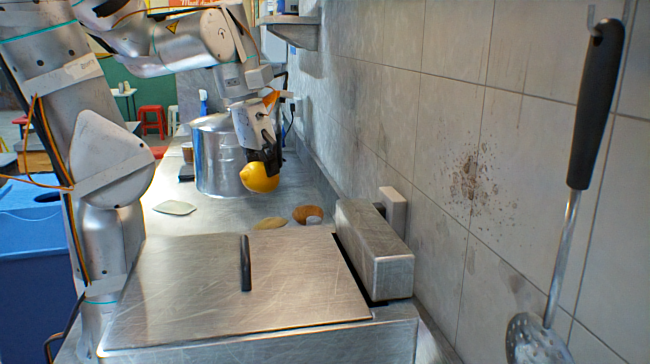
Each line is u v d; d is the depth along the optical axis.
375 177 1.005
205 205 1.474
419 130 0.753
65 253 1.582
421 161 0.751
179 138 2.404
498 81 0.521
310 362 0.484
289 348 0.473
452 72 0.629
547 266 0.452
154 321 0.478
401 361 0.511
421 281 0.774
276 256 0.623
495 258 0.545
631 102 0.346
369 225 0.596
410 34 0.770
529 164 0.473
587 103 0.308
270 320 0.483
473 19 0.568
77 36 0.577
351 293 0.536
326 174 1.494
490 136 0.543
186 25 0.783
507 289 0.522
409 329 0.500
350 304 0.514
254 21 5.580
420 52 0.733
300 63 2.019
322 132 1.588
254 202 1.507
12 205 1.653
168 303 0.510
